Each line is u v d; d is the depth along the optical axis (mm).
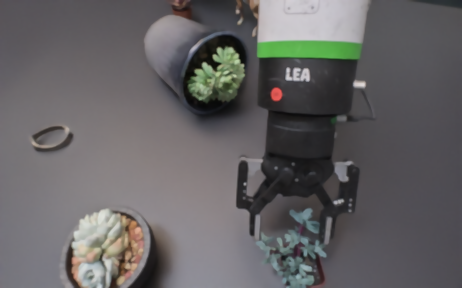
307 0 228
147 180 493
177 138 543
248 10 793
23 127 579
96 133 560
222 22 764
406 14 745
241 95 601
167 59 498
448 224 424
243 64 564
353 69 256
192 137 542
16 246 437
